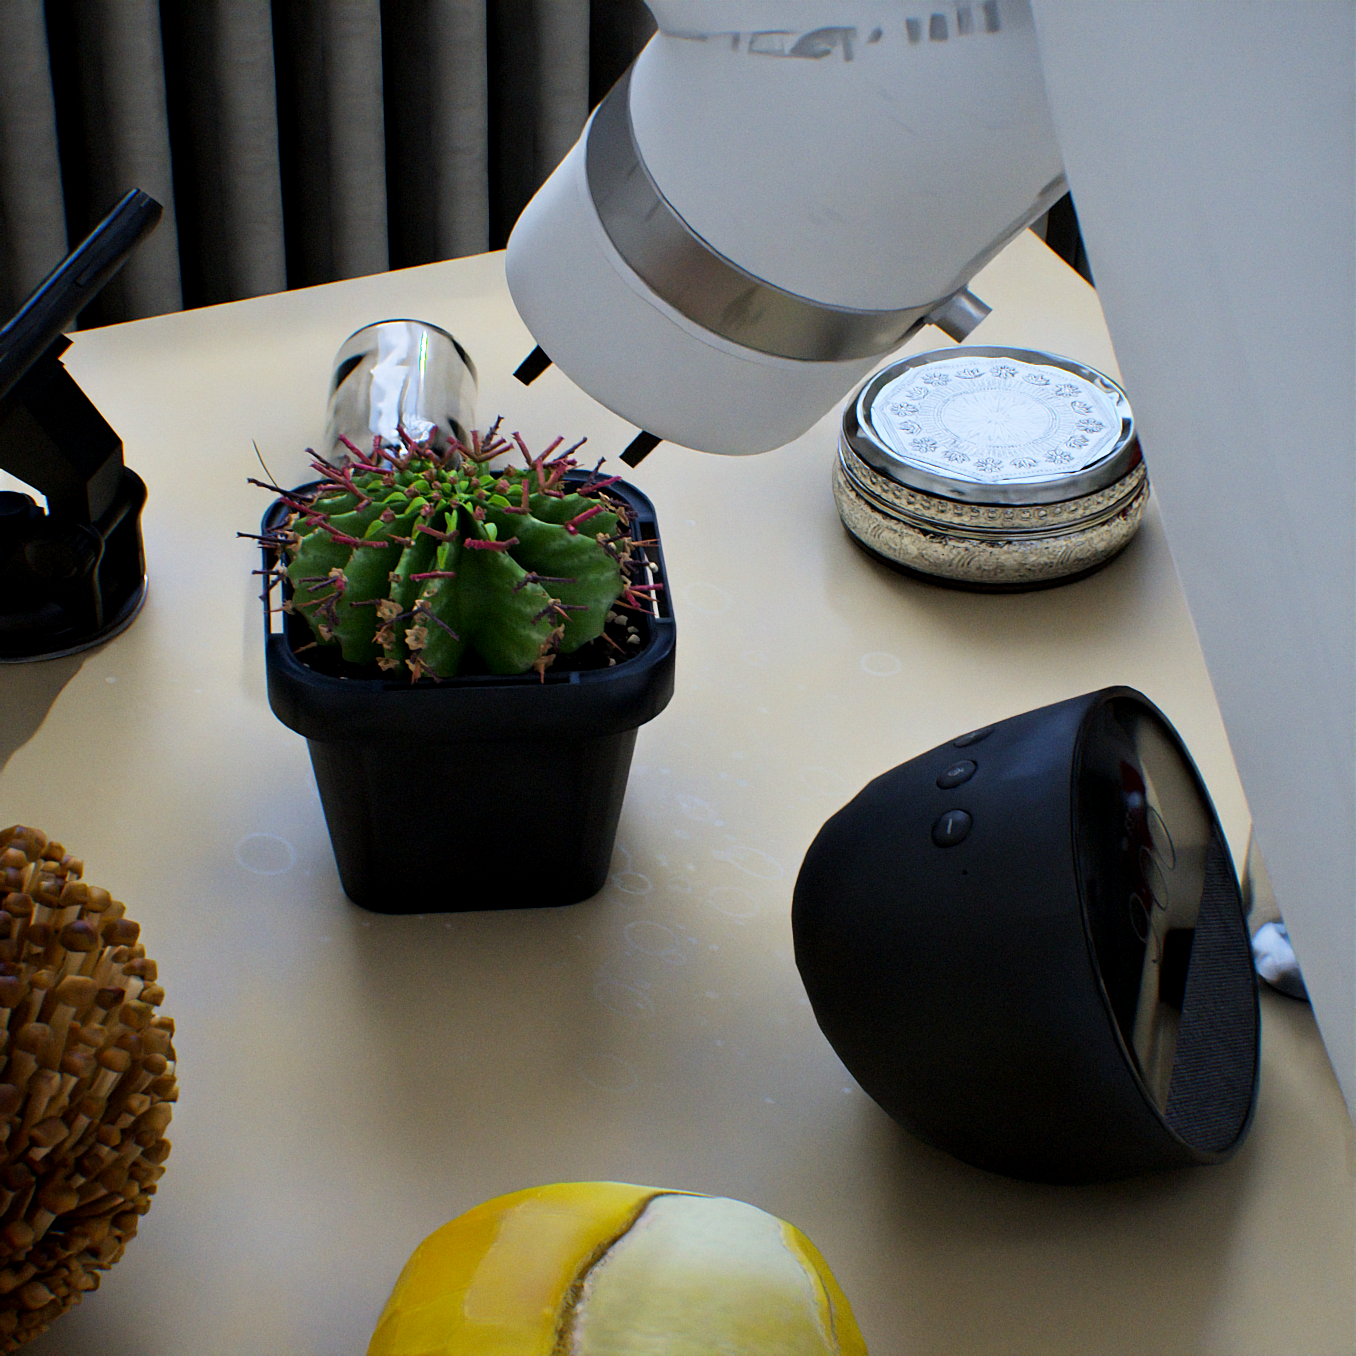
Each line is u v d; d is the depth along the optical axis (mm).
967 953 763
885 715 954
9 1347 720
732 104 668
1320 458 407
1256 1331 784
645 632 852
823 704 957
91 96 1537
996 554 986
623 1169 819
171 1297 786
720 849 909
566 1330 702
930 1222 808
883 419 1004
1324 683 420
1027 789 769
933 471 981
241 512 1022
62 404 941
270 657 831
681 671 967
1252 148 399
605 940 881
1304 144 394
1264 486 415
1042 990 756
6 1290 696
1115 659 975
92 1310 782
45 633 966
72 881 734
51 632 967
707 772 933
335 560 843
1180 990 797
